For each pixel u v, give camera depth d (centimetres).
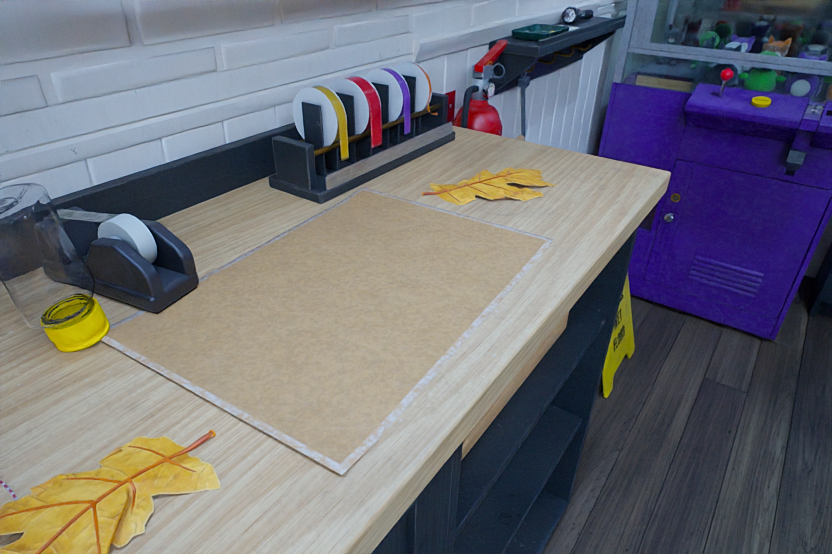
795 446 159.0
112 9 59.2
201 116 71.6
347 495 35.9
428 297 55.4
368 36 93.2
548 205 74.6
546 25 136.8
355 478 37.0
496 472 71.7
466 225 68.8
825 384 181.3
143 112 65.1
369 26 92.6
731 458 155.0
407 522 48.9
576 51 166.9
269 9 75.5
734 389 178.6
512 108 147.2
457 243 65.1
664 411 169.9
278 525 34.0
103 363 46.4
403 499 37.6
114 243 50.1
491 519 95.1
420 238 66.0
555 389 85.0
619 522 137.6
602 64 195.9
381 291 56.2
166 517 34.3
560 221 70.5
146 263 50.4
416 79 88.0
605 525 136.8
